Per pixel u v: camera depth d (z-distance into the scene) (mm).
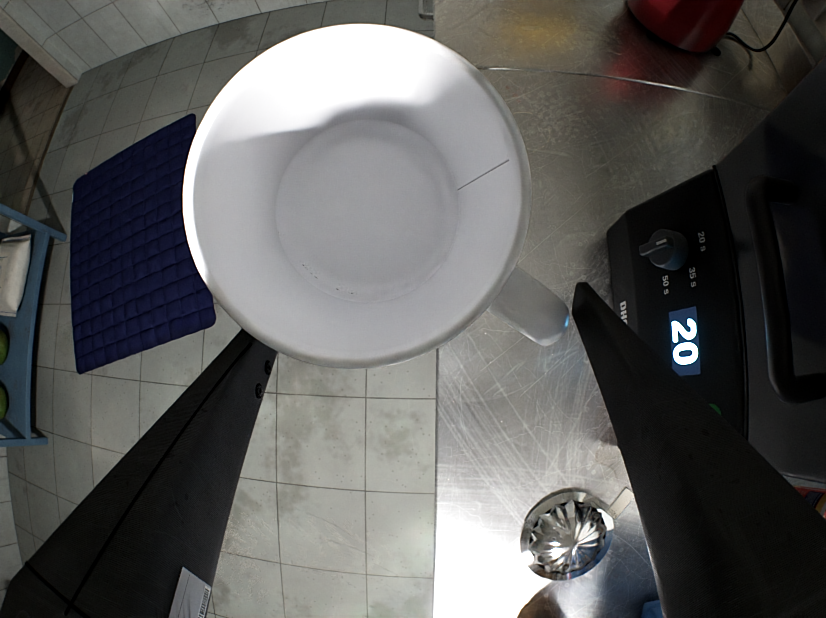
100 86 1700
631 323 365
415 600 1129
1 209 1078
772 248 170
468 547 387
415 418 1251
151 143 1535
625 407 83
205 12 1585
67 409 1338
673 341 308
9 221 1420
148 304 1377
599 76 487
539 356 421
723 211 262
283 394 1293
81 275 1439
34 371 1387
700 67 483
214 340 1345
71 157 1608
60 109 1713
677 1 404
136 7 1419
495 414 413
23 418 1202
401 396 1267
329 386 1288
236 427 89
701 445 61
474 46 506
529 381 417
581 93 481
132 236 1441
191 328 1342
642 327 345
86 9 1302
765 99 467
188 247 1409
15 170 1670
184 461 68
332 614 1132
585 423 404
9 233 1428
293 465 1245
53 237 1432
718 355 263
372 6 1608
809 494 297
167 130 1541
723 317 261
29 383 1250
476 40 508
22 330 1281
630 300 368
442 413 417
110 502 57
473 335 431
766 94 468
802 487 322
